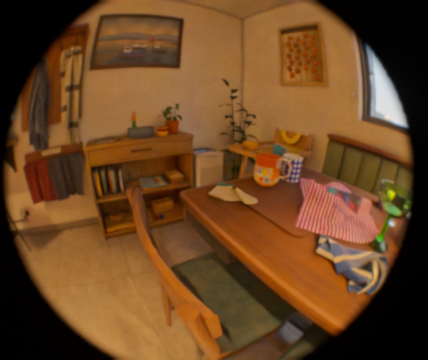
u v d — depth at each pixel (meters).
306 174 0.795
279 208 0.495
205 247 1.367
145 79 1.362
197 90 1.643
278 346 0.553
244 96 1.889
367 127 0.863
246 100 1.877
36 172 0.995
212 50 1.561
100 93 1.202
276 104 1.552
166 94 1.508
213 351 0.248
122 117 1.376
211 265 0.635
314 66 1.095
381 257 0.220
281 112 1.525
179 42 1.353
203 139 1.850
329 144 1.084
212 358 0.296
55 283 0.740
